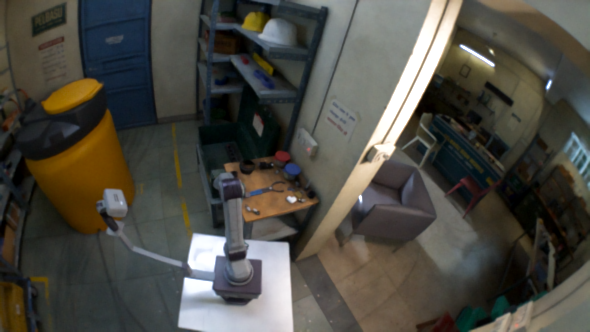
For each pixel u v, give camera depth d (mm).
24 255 870
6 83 838
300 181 1415
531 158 2694
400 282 1826
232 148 2193
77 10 1161
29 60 1049
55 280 952
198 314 805
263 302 930
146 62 2167
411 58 653
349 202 1335
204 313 818
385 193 2027
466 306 1549
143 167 2224
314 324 1437
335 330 1413
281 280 1039
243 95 1941
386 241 2194
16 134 693
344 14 858
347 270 1868
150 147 2481
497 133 3496
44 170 859
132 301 1198
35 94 1387
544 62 1444
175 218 1888
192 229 1855
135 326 1055
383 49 738
